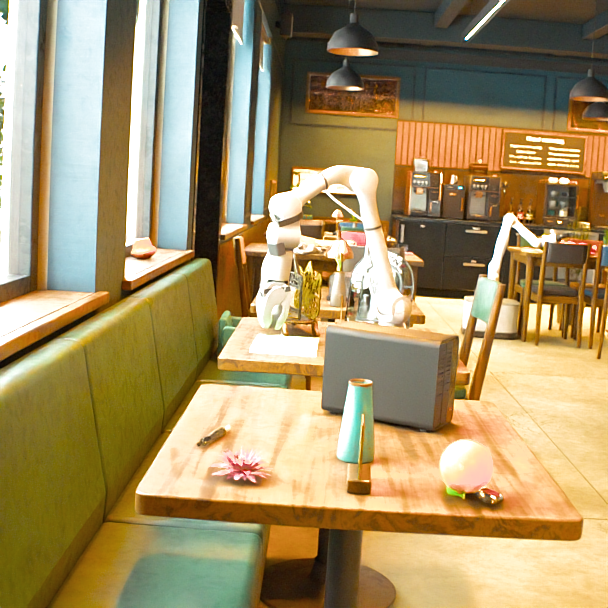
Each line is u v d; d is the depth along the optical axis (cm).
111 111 231.2
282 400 179.1
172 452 140.4
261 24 694.7
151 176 370.6
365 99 1071.8
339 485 129.5
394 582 271.3
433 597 262.1
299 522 120.8
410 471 137.9
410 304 240.6
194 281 337.4
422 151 1077.4
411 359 160.5
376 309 244.5
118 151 242.6
